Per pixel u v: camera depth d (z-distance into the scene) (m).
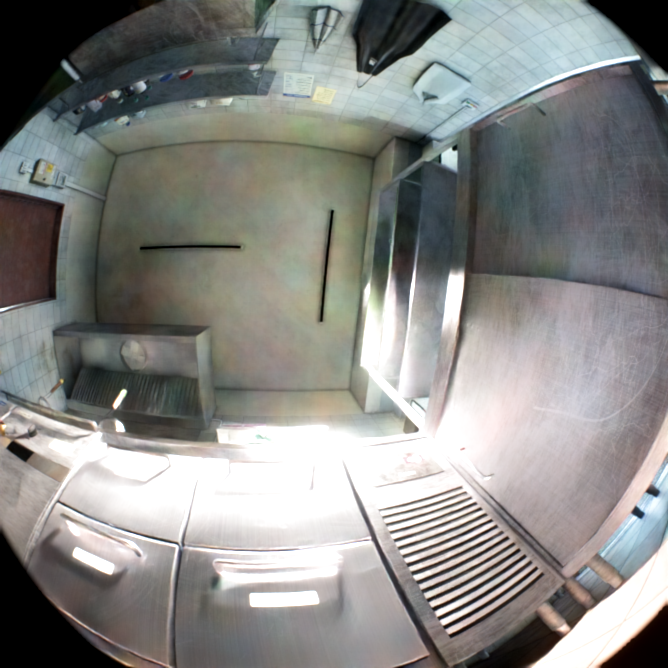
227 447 0.651
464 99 1.079
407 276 1.279
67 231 1.007
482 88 0.905
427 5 0.324
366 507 0.524
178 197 1.812
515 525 0.419
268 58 0.655
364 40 0.640
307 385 2.713
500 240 0.589
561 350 0.403
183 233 1.936
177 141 1.562
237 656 0.109
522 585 0.250
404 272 1.269
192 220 1.934
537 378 0.459
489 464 0.562
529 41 0.344
